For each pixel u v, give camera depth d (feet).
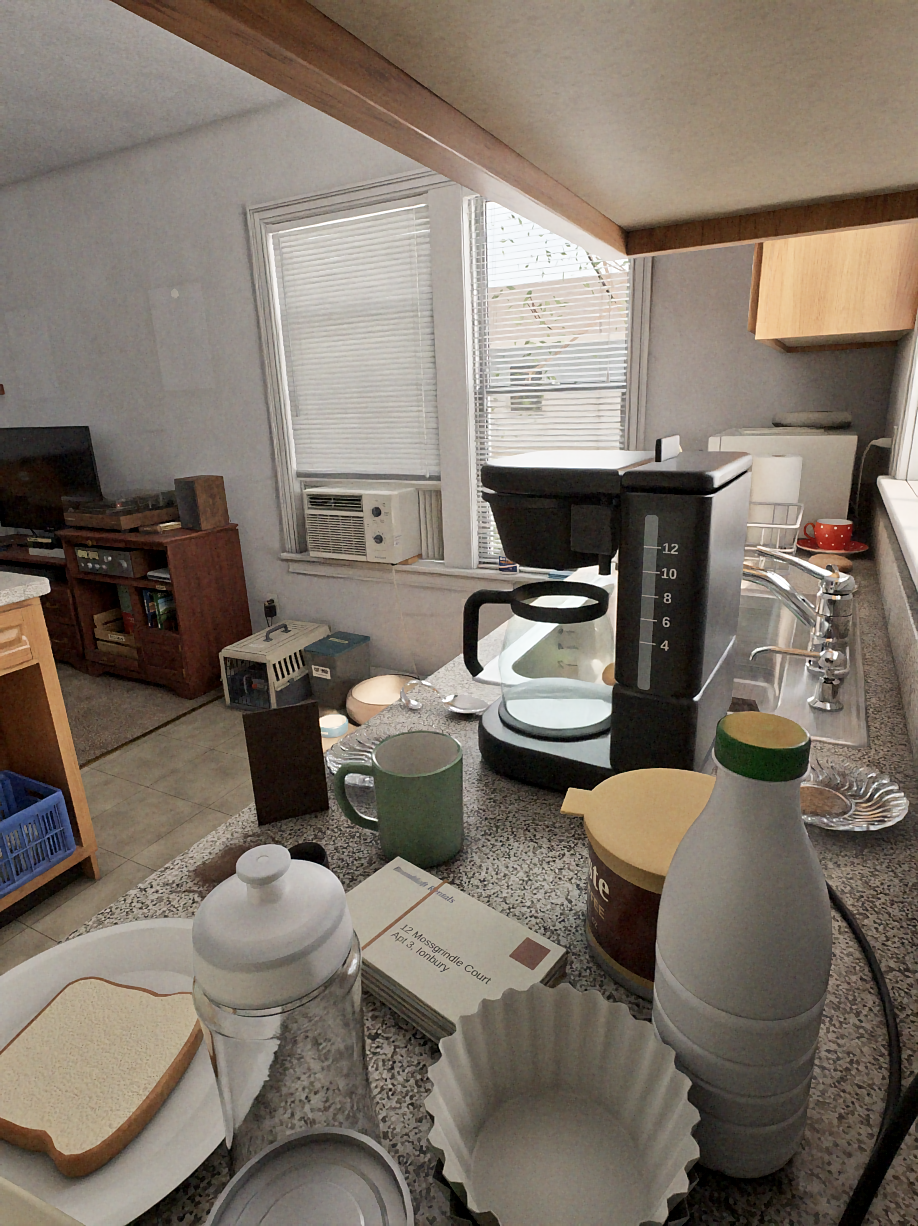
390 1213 0.821
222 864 2.009
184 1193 1.173
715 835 1.052
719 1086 1.092
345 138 8.493
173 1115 1.299
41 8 6.559
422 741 2.103
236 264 9.801
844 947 1.632
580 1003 1.231
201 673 10.540
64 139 9.723
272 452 10.482
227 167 9.411
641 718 2.048
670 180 1.255
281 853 0.959
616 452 2.419
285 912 0.929
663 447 2.026
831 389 6.850
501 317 8.275
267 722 2.101
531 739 2.375
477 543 9.397
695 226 1.577
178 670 10.313
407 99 0.816
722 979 1.034
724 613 2.147
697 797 1.649
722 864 1.033
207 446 11.086
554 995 1.242
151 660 10.569
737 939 1.014
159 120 9.204
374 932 1.609
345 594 10.607
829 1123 1.245
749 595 4.423
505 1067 1.230
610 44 0.756
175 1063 1.345
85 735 9.450
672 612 1.906
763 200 1.414
